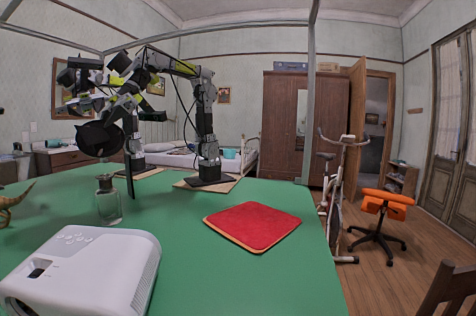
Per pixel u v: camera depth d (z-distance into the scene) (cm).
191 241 38.6
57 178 70.9
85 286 14.1
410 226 181.8
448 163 180.4
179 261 31.8
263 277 28.9
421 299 82.8
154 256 24.5
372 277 114.5
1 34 81.9
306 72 281.0
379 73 295.3
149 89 318.2
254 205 57.7
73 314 11.3
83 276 15.3
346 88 270.3
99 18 185.6
